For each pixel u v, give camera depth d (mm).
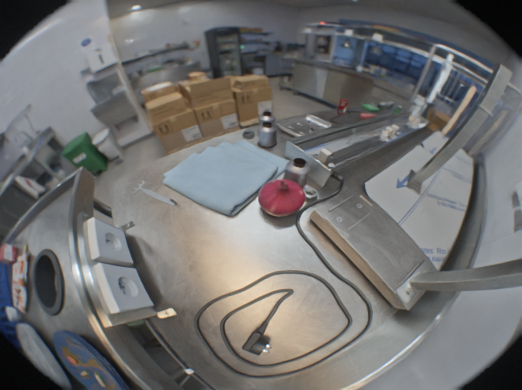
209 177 339
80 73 603
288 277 240
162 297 211
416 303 160
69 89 660
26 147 623
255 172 340
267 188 271
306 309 205
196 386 123
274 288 229
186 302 210
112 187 355
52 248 190
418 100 1055
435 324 85
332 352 147
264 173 333
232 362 141
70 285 152
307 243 274
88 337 90
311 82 2097
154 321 180
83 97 871
